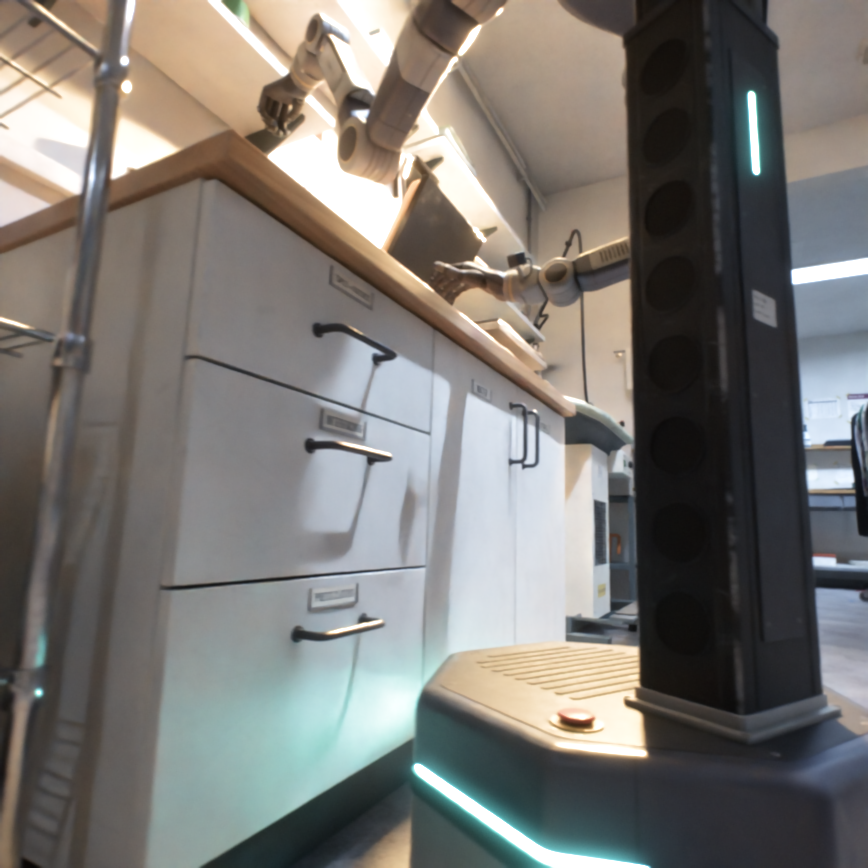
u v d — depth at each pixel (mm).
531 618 1351
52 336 485
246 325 594
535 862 456
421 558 899
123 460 562
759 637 529
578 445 2274
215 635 542
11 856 435
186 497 520
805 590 590
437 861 562
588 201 3532
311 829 745
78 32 1067
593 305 3414
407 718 840
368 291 799
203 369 543
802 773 437
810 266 4467
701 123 601
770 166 650
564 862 451
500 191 3071
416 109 904
